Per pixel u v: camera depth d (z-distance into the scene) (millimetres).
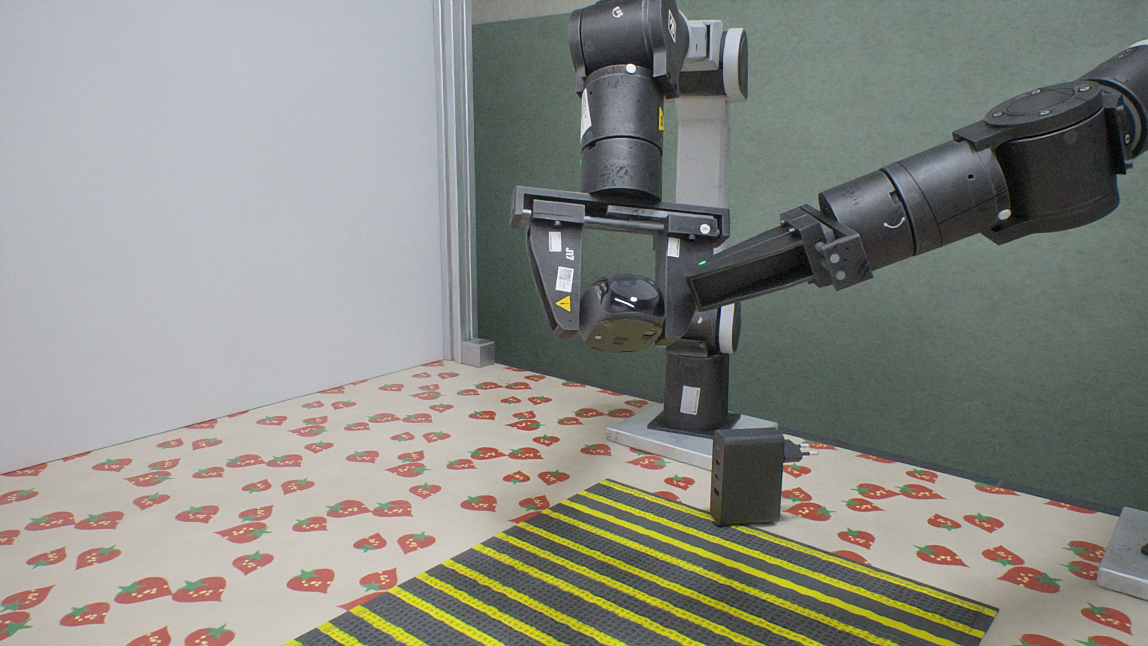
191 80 939
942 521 760
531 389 1149
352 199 1127
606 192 543
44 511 769
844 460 902
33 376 861
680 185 885
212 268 989
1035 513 779
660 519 751
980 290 1135
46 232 850
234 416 1030
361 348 1176
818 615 602
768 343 1360
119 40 877
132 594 630
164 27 909
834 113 1226
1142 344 1026
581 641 568
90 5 852
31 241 841
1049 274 1078
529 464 882
